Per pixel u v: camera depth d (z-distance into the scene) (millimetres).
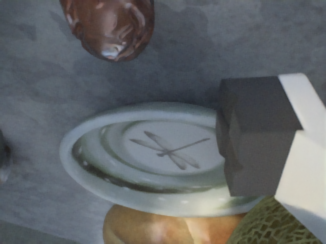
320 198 61
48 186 258
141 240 214
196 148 172
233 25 122
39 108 179
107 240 242
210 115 129
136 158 187
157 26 127
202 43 130
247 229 151
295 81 68
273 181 68
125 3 95
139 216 216
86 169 182
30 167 237
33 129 197
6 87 169
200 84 148
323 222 63
